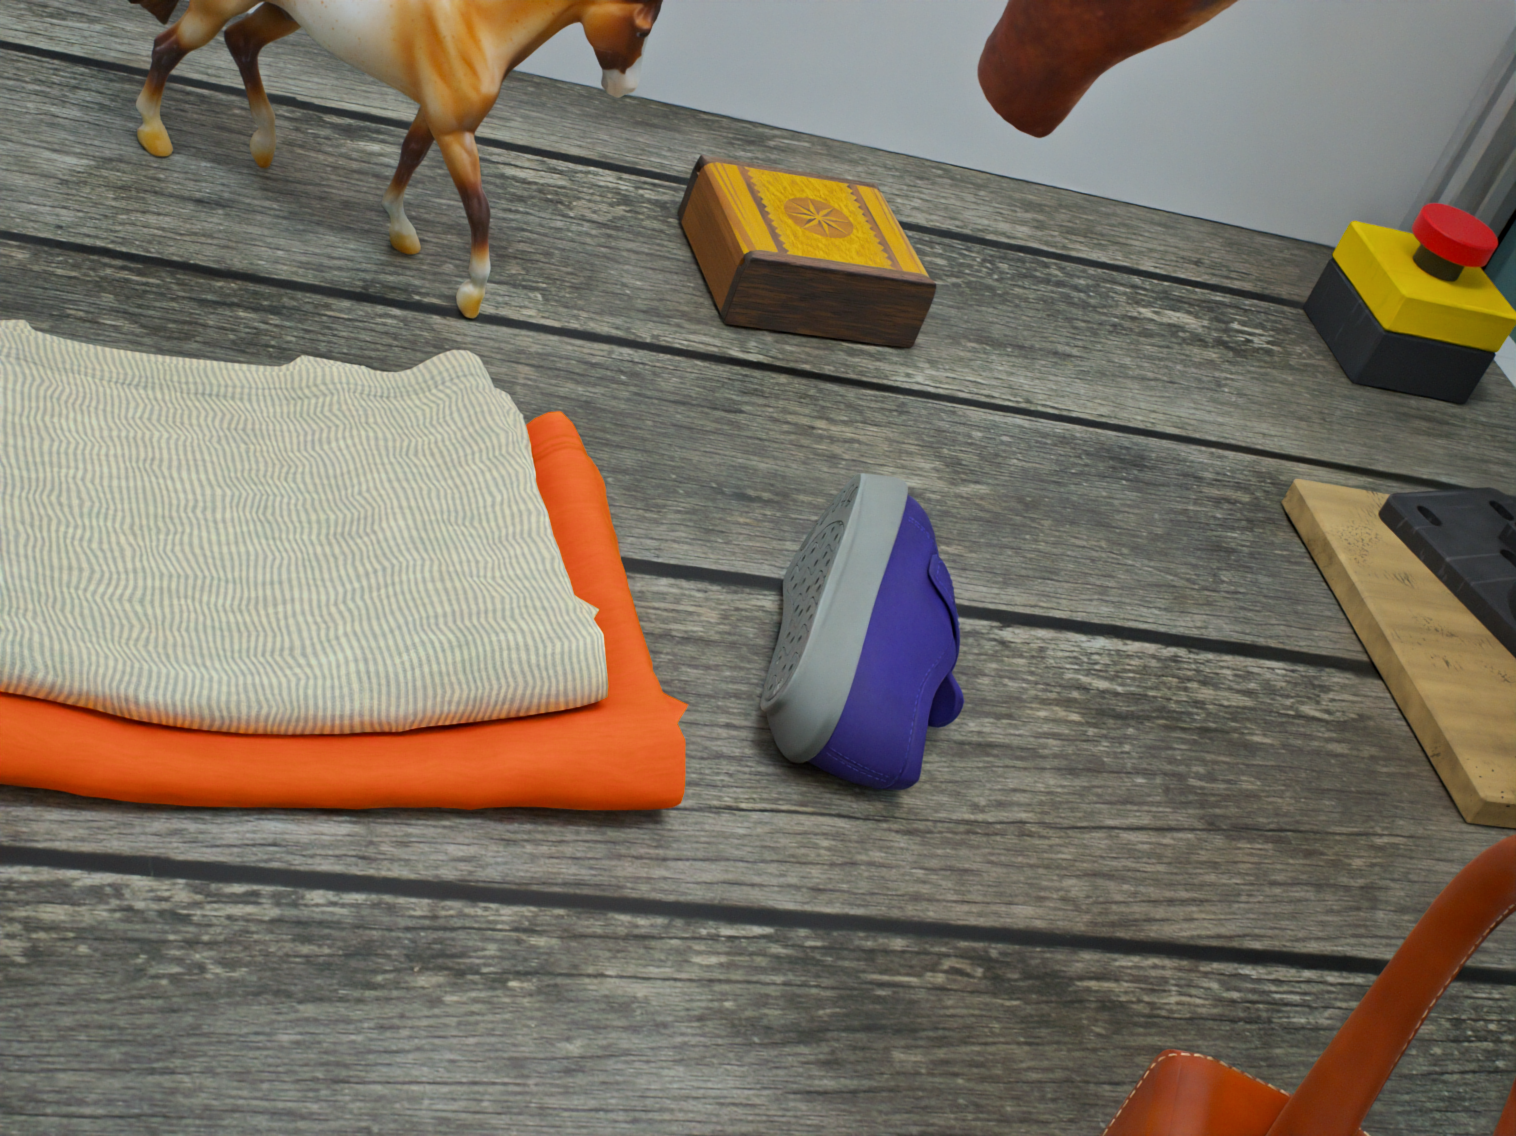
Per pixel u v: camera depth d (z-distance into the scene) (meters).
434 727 0.651
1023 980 0.660
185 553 0.658
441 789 0.627
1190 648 0.831
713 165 0.940
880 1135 0.595
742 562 0.781
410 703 0.637
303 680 0.631
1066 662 0.797
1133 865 0.719
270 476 0.704
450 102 0.797
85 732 0.595
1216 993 0.683
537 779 0.636
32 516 0.648
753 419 0.858
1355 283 1.064
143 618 0.634
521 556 0.687
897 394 0.909
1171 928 0.701
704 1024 0.605
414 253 0.871
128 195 0.839
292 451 0.725
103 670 0.602
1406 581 0.893
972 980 0.653
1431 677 0.841
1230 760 0.783
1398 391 1.065
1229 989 0.687
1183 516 0.907
